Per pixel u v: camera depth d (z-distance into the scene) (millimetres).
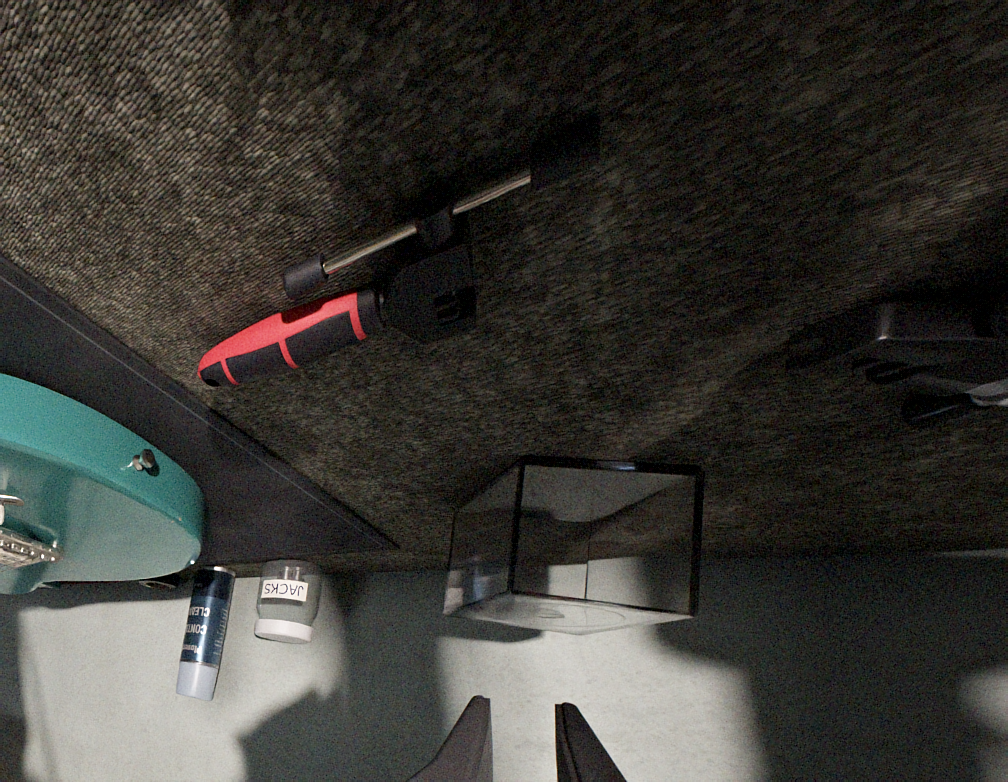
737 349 181
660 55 114
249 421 294
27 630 1109
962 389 162
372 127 139
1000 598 259
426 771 90
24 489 343
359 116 137
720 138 125
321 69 129
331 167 151
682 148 129
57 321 240
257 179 159
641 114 124
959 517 244
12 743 1042
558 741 91
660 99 121
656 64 115
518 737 399
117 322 237
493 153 139
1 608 1247
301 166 153
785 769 298
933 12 100
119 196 175
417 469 306
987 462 207
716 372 193
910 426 183
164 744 701
